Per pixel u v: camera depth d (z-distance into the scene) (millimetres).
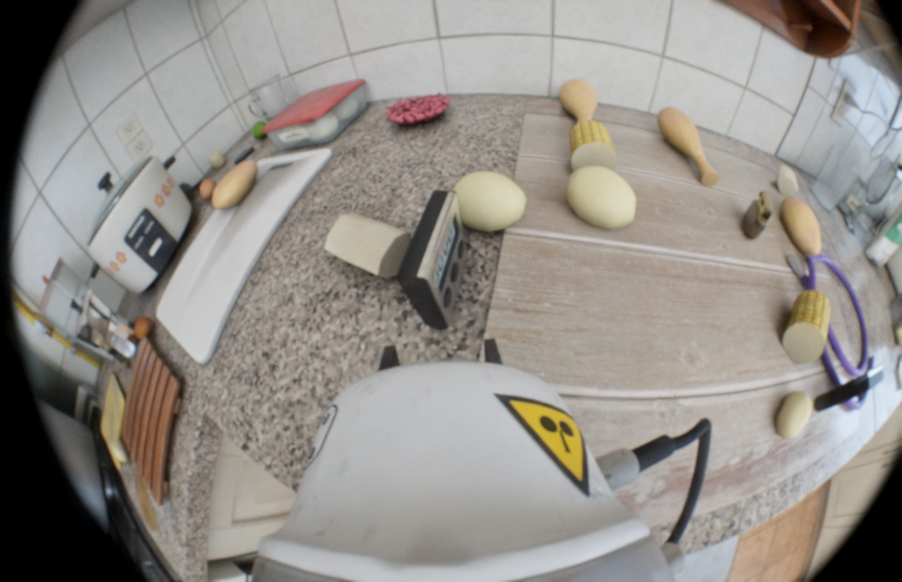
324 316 201
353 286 218
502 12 327
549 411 53
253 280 231
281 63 428
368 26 367
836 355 88
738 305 164
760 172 281
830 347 98
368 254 196
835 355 89
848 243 163
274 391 159
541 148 315
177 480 75
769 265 180
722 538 51
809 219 161
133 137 215
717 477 87
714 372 137
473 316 195
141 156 256
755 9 138
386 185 300
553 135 334
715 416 117
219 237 273
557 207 250
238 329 194
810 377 95
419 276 131
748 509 57
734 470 84
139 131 229
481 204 207
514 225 240
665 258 204
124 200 148
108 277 188
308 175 326
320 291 217
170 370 145
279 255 249
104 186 122
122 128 173
